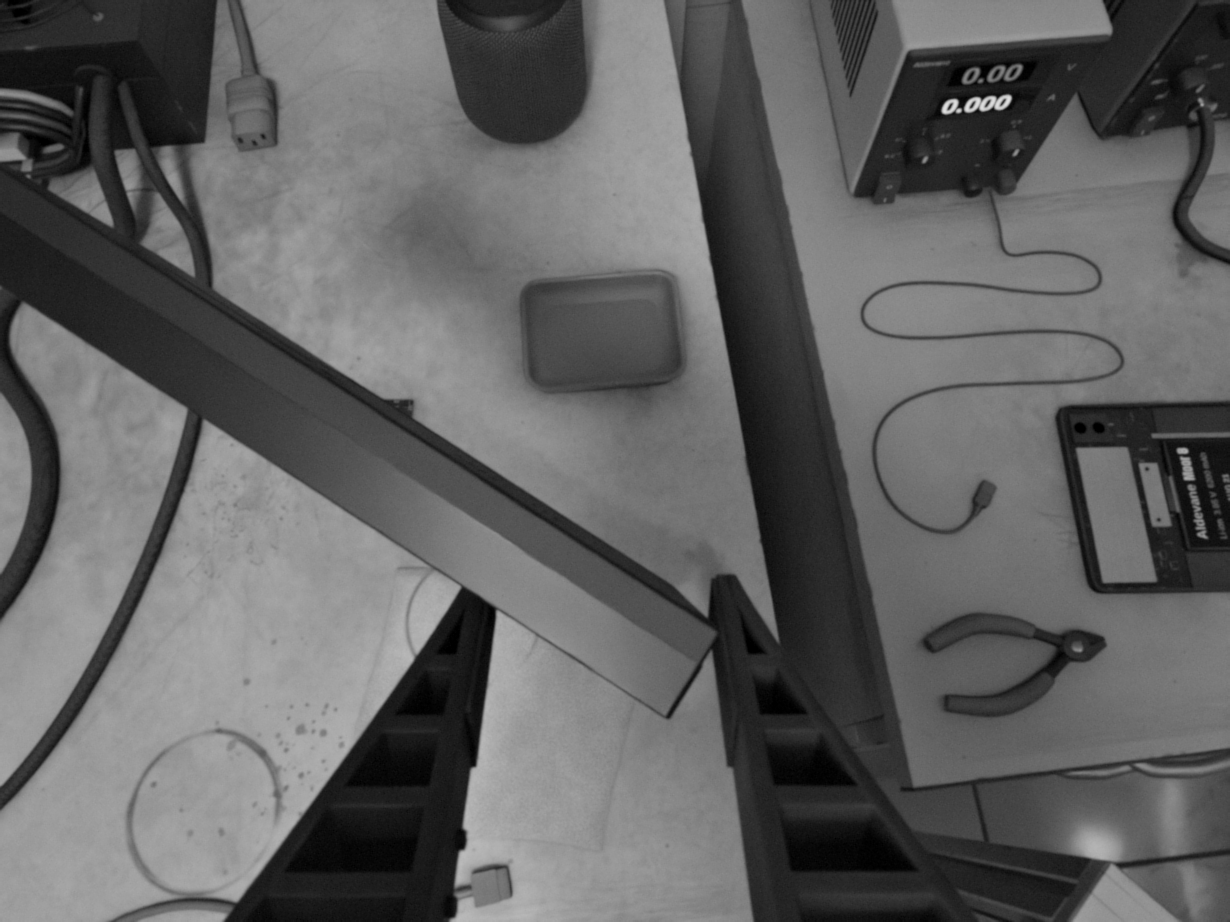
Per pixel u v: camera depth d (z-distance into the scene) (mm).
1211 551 577
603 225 553
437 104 587
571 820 438
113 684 464
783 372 791
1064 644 551
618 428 508
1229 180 675
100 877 433
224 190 567
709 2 867
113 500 498
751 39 728
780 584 913
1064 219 666
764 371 871
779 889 124
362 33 608
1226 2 564
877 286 649
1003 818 1248
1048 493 595
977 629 555
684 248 547
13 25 514
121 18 504
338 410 168
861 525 589
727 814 439
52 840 439
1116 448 598
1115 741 542
